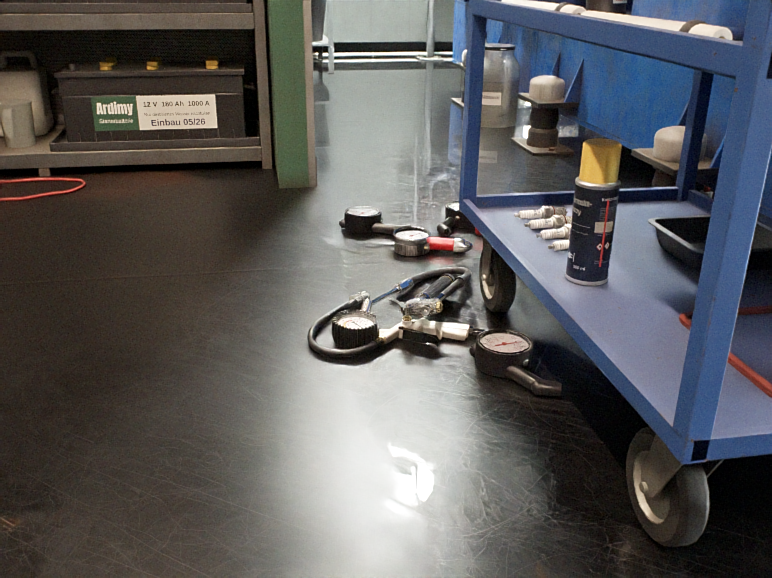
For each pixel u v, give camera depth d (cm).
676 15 88.7
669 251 115.9
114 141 218.8
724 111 168.7
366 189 208.8
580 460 96.4
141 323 131.3
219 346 123.8
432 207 194.2
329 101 336.8
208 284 147.2
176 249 164.7
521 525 85.2
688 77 181.7
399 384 113.2
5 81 227.9
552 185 214.1
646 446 82.3
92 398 108.9
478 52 124.7
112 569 78.5
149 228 177.3
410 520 85.8
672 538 78.2
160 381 113.4
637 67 205.0
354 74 416.1
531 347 115.6
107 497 89.0
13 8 201.3
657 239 122.3
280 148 204.8
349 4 480.4
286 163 206.7
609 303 99.3
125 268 154.4
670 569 79.2
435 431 102.0
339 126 286.8
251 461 95.6
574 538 83.4
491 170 228.8
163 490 90.2
